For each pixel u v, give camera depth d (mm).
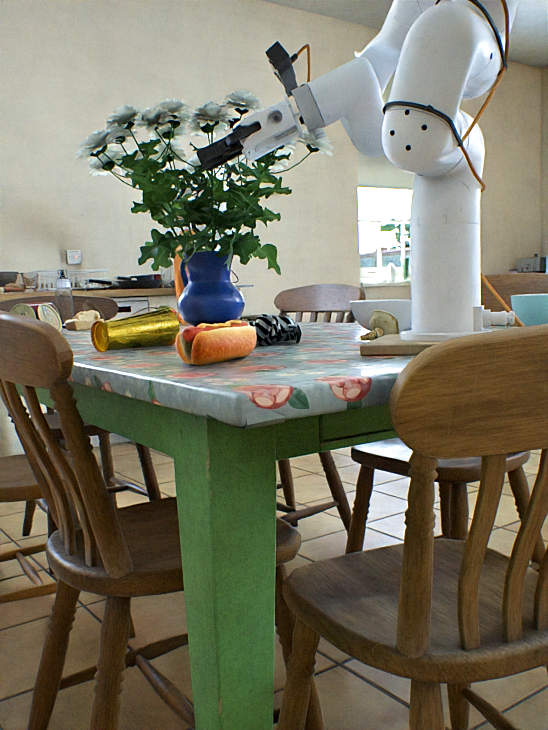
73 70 4419
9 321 909
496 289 1806
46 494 1217
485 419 716
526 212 7100
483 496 759
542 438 746
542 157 7168
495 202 6817
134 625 1864
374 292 5992
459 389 698
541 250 7275
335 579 1070
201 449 784
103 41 4516
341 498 2286
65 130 4415
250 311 5289
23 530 2604
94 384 954
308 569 1101
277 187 1515
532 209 7153
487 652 830
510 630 852
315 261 5610
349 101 1140
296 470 3413
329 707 1462
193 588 835
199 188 1456
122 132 1537
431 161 891
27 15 4241
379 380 721
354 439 894
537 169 7157
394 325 1209
